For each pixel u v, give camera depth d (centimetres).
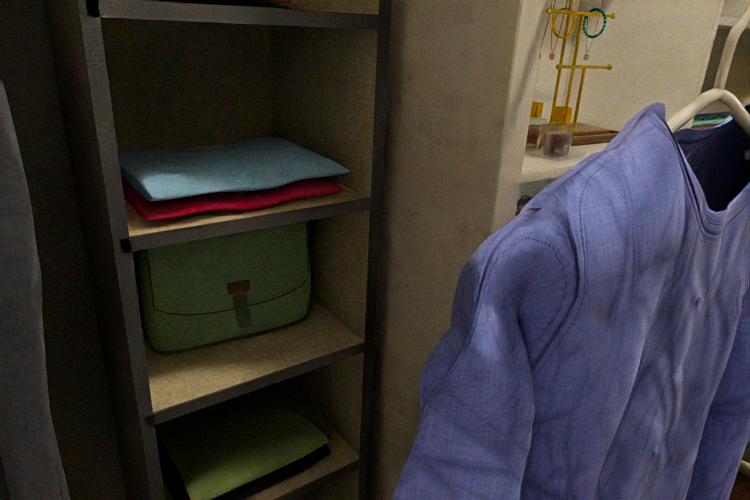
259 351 73.8
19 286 37.6
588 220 34.6
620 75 136.9
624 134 38.4
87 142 56.5
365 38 64.5
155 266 66.3
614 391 40.9
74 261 92.3
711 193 57.0
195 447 78.4
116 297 60.4
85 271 93.9
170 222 58.1
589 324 36.9
